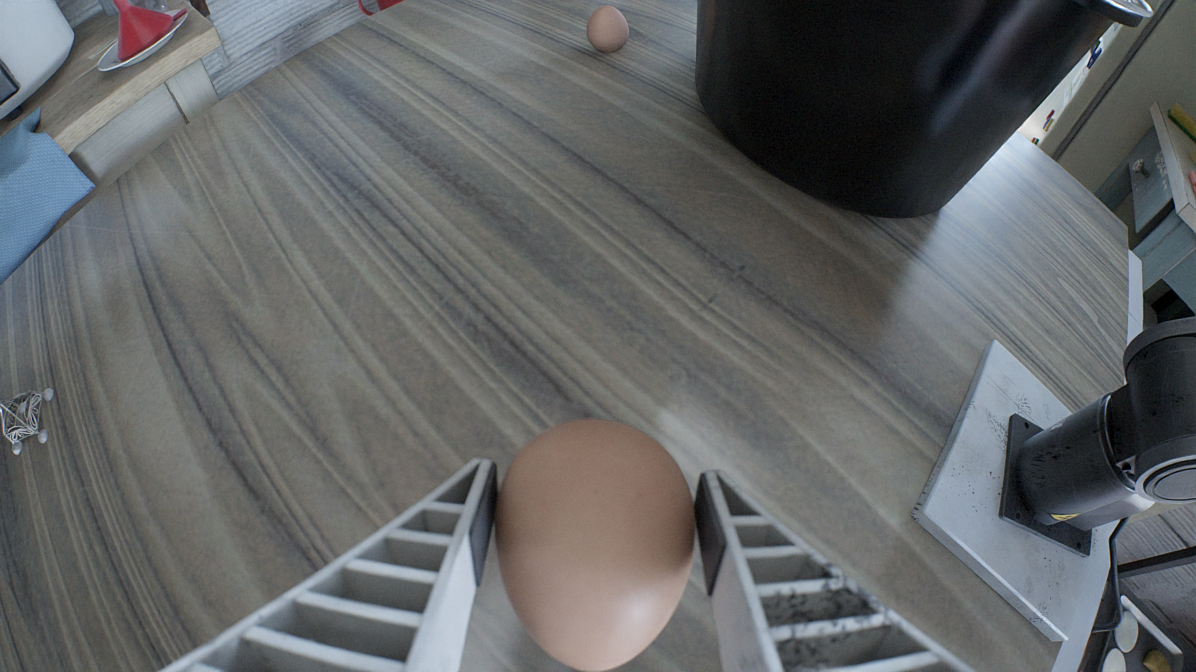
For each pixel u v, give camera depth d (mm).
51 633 189
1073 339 351
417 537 83
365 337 319
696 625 245
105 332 306
